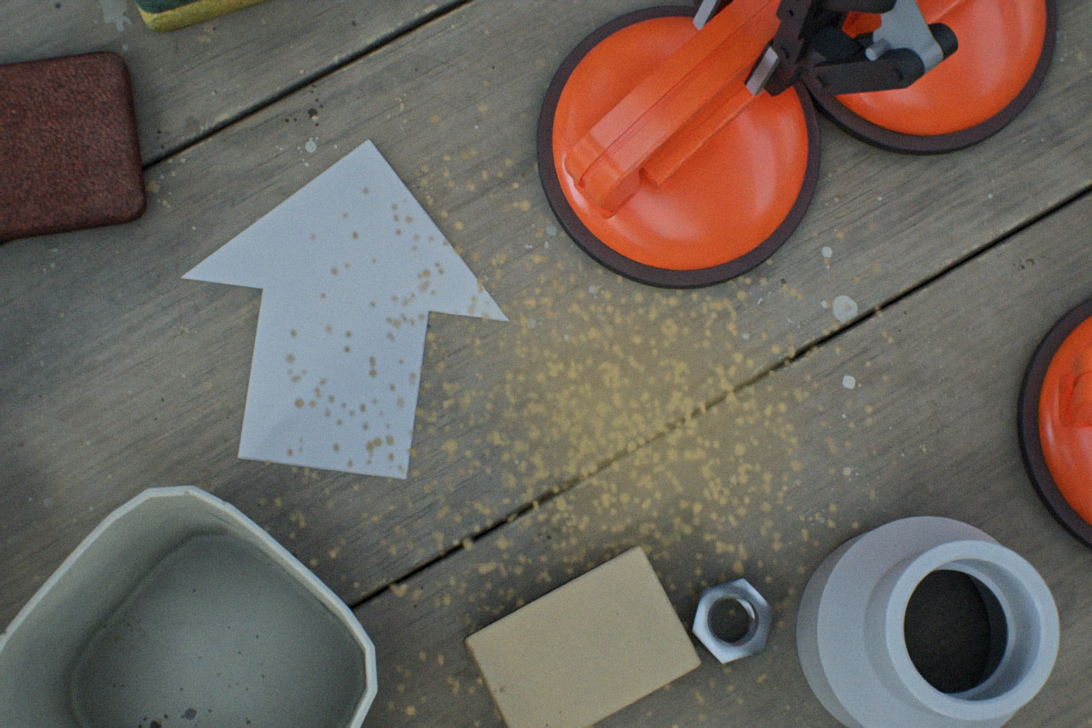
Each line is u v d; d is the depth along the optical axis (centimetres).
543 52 83.1
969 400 82.2
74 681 77.2
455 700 78.7
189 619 78.0
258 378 79.9
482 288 81.2
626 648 75.7
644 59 80.8
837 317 82.3
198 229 80.8
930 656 80.4
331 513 79.4
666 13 82.8
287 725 77.6
